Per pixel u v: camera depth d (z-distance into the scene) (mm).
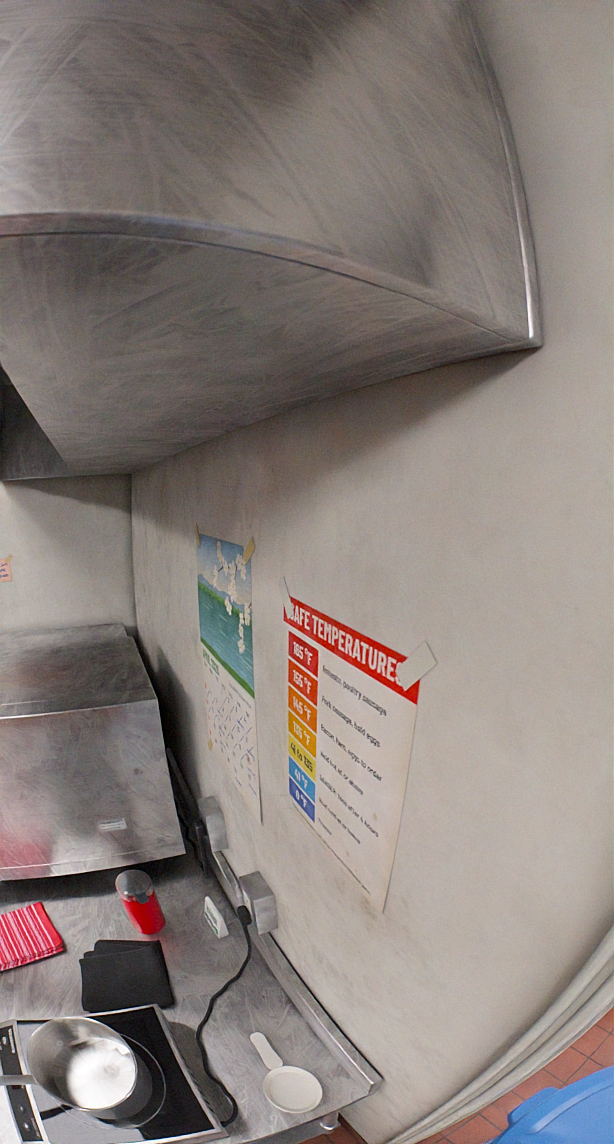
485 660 247
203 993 592
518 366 207
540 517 209
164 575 1116
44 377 230
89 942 648
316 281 142
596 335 164
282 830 556
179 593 956
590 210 142
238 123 91
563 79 110
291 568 454
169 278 131
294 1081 402
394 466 304
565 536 197
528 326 180
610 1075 305
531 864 213
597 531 181
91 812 822
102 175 76
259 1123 297
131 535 1829
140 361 232
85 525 1706
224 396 353
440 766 284
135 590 1829
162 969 617
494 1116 554
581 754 191
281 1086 388
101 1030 358
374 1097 408
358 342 215
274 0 67
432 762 291
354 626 363
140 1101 249
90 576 1755
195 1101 290
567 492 193
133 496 1718
